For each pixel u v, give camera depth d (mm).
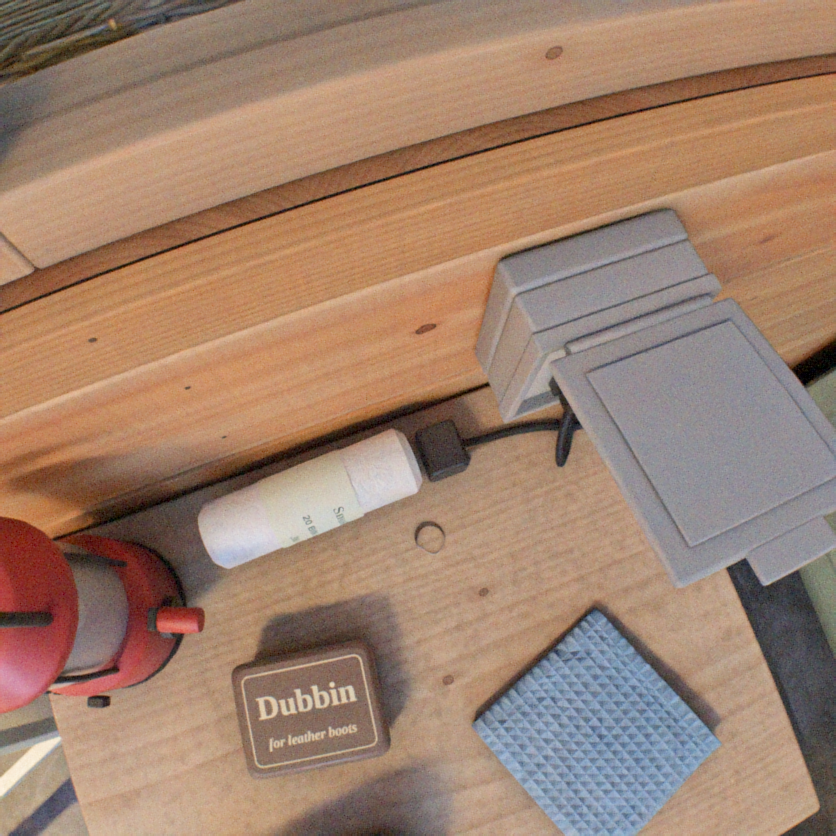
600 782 379
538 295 290
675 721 391
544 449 464
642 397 259
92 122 195
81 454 333
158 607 349
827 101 262
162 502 467
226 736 400
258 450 438
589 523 447
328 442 482
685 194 308
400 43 205
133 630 354
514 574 436
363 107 213
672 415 253
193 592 430
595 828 370
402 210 237
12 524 285
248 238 232
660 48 233
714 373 262
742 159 288
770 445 242
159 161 201
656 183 283
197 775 391
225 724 403
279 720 371
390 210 237
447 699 409
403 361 387
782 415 248
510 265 294
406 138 237
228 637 421
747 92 261
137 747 396
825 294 667
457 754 398
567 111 254
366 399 427
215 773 392
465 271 303
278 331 290
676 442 246
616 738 389
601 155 246
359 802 388
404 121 228
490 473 458
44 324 221
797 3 226
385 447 415
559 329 283
